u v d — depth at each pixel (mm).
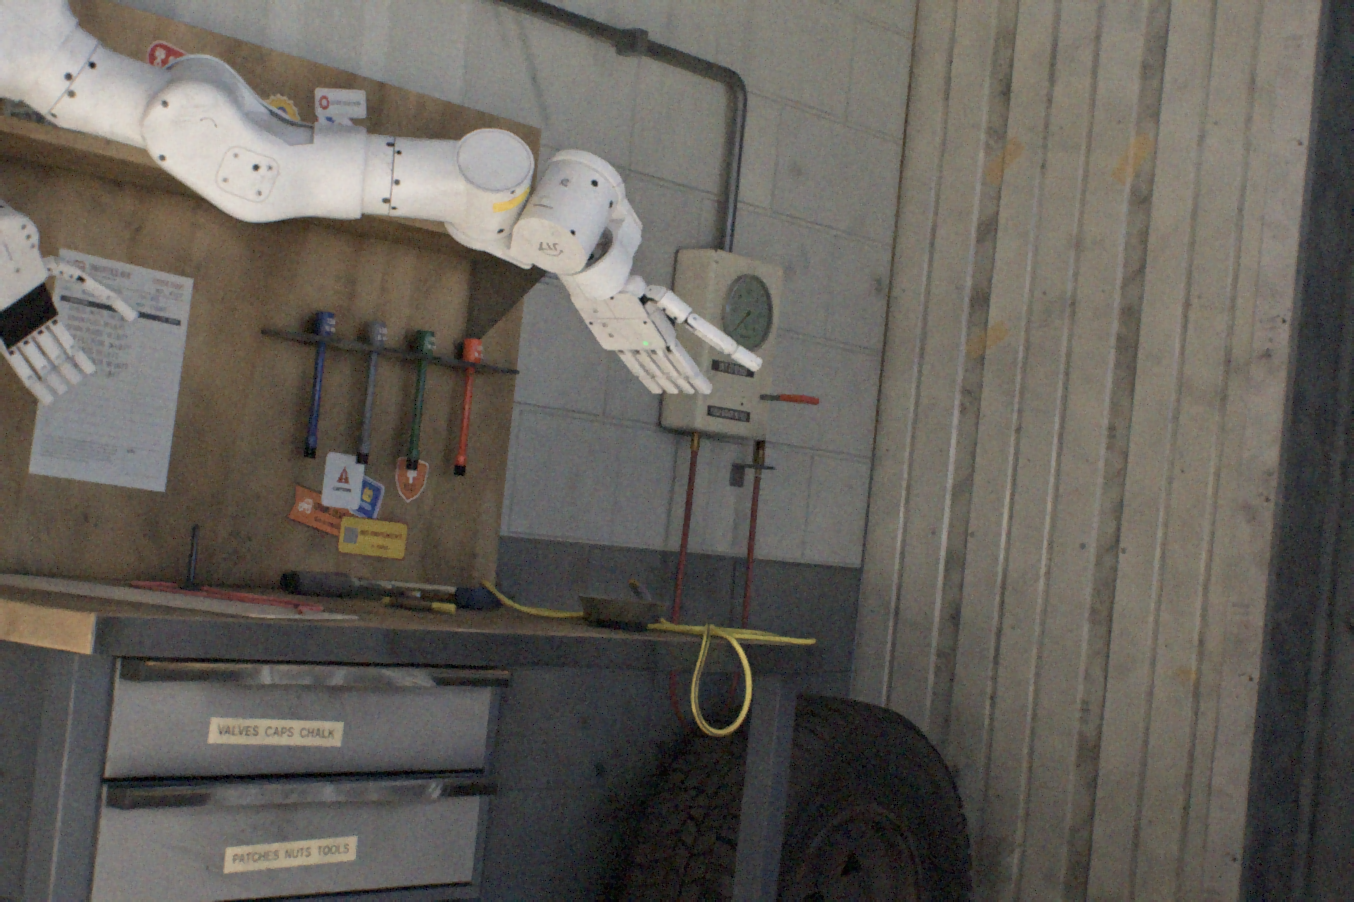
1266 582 4045
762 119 4198
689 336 3988
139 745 2415
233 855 2522
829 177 4368
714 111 4089
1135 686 4173
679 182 4025
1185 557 4137
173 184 3033
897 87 4526
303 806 2598
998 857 4309
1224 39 4181
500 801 3762
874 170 4482
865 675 4507
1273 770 4073
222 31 3230
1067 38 4368
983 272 4437
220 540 3227
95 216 3033
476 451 3613
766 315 4090
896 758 3900
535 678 3811
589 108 3834
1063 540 4282
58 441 3008
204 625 2419
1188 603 4127
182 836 2466
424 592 3394
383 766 2691
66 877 2341
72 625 2330
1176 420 4176
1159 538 4172
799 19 4269
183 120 2215
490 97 3651
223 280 3205
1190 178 4195
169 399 3143
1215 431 4127
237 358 3232
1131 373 4238
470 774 2807
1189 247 4190
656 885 3664
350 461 3407
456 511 3586
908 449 4496
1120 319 4260
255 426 3264
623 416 3945
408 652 2652
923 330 4501
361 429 3376
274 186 2256
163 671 2394
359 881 2672
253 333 3252
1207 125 4185
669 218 4011
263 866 2556
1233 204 4143
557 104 3773
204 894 2494
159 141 2221
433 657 2684
